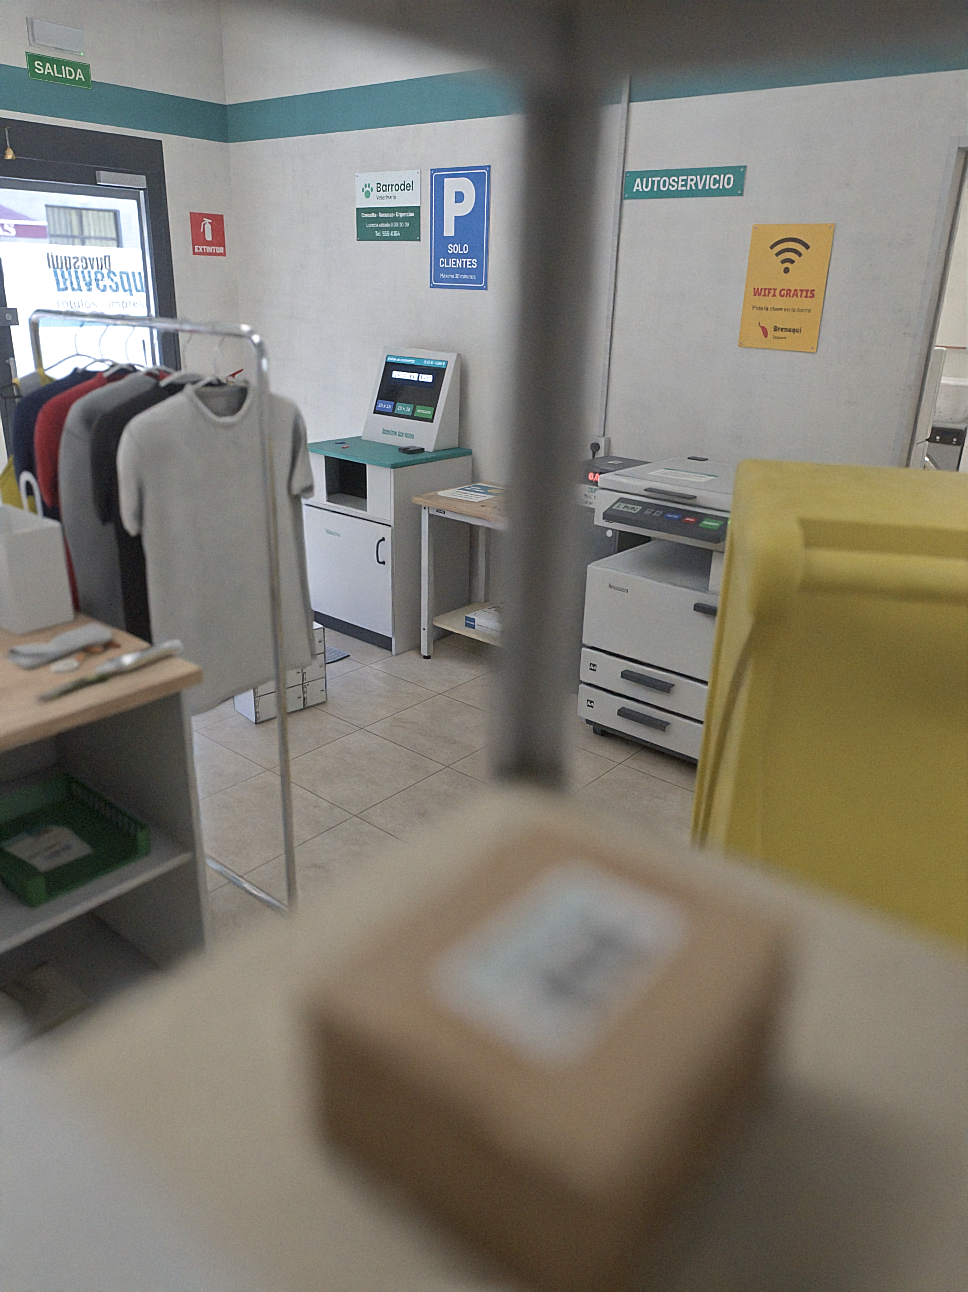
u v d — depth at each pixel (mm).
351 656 4341
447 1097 272
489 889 356
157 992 397
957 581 1415
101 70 4406
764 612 1471
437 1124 278
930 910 1764
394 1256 293
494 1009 298
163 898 2111
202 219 4982
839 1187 321
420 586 4372
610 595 3357
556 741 569
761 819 1764
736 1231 305
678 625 3208
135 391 2058
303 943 429
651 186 3546
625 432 3902
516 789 564
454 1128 274
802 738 1688
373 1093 296
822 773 1705
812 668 1636
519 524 523
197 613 2059
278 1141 331
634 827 529
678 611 3193
